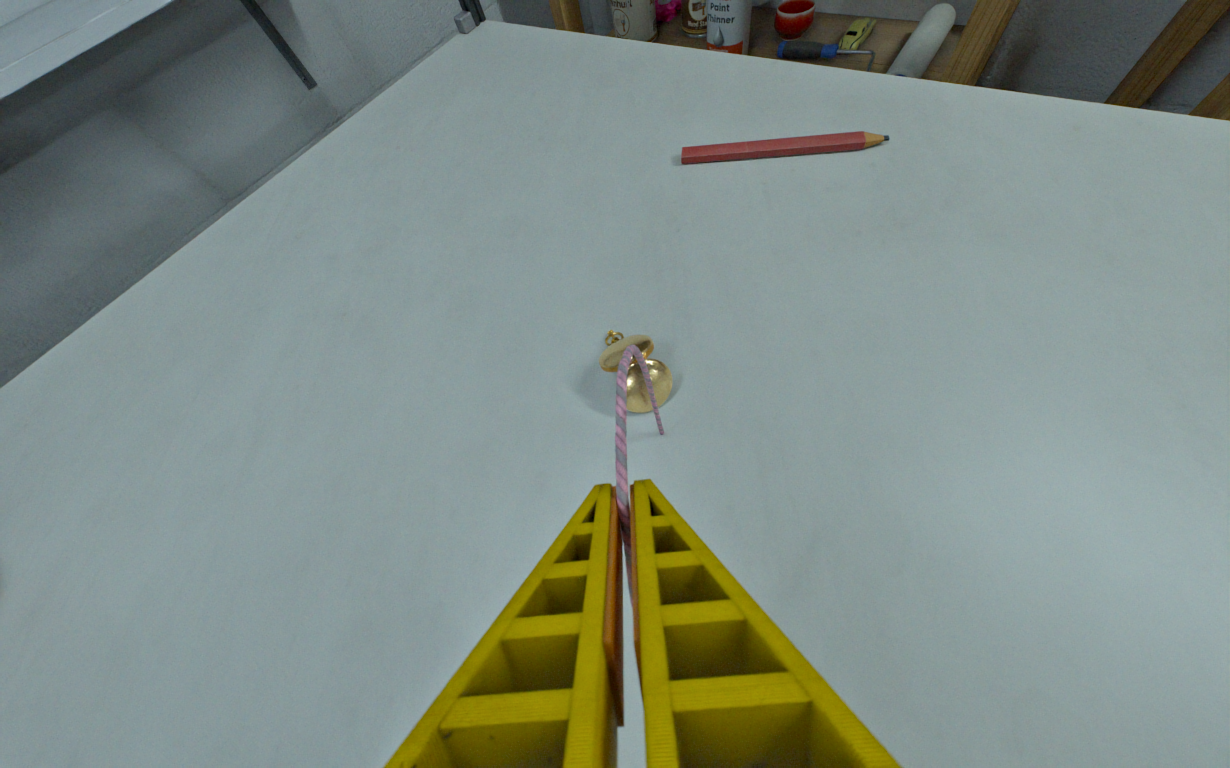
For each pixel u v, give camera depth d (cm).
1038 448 20.7
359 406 30.1
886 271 27.1
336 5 83.9
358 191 43.6
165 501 29.4
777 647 5.1
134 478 30.9
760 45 94.9
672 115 39.4
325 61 86.5
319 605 23.8
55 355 40.1
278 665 22.7
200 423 32.3
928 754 16.4
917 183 30.0
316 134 91.0
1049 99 31.3
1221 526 18.0
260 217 44.8
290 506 27.3
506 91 47.5
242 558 26.2
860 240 28.6
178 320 39.0
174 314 39.6
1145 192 26.2
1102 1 72.5
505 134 43.3
